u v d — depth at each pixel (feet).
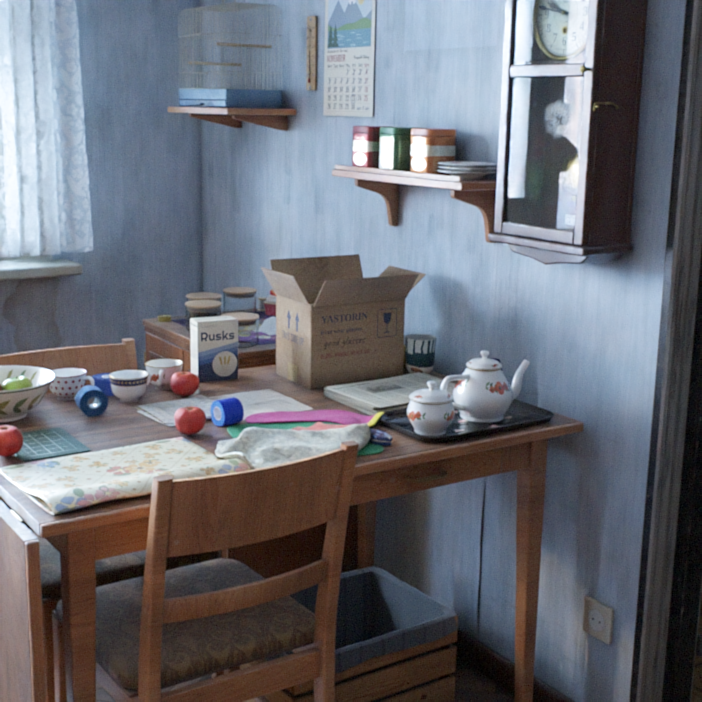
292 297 8.688
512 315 8.560
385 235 9.876
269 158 11.481
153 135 12.436
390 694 8.493
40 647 5.893
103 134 12.116
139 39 12.134
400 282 8.700
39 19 10.714
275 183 11.430
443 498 9.557
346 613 9.354
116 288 12.543
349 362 8.775
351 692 8.153
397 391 8.359
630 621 7.845
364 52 9.827
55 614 7.040
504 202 7.847
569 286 8.008
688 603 7.921
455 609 9.578
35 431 7.376
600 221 7.284
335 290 8.426
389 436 7.253
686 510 7.766
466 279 8.985
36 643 5.875
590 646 8.214
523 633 8.249
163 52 12.314
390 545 10.328
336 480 6.260
